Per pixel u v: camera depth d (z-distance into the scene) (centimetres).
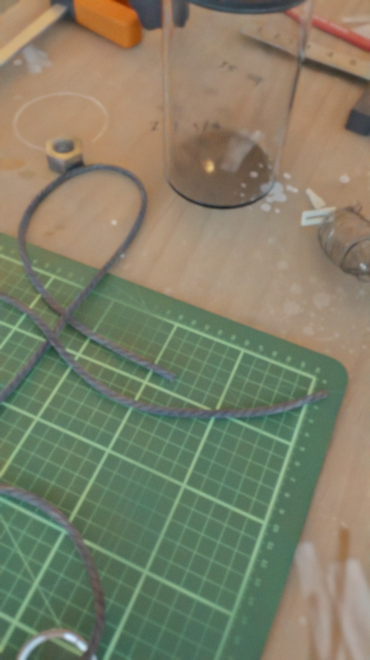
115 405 33.9
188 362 35.7
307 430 33.3
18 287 38.8
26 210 42.8
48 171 46.2
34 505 30.5
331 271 40.8
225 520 30.2
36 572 28.6
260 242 42.3
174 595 28.1
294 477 31.6
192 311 38.0
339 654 27.0
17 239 40.7
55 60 55.3
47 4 61.6
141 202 43.6
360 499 31.4
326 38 58.7
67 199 44.4
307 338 37.4
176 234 42.6
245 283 40.0
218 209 44.2
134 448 32.4
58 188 45.1
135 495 30.9
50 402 33.9
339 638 27.4
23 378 34.7
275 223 43.4
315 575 29.1
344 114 51.3
